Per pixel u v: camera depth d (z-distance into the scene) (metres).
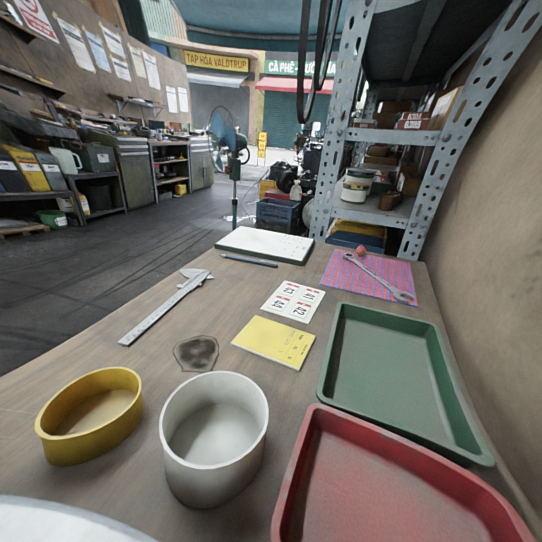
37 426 0.258
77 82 3.424
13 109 5.154
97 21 3.622
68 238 2.853
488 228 0.484
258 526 0.234
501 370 0.361
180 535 0.230
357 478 0.265
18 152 2.701
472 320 0.449
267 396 0.333
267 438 0.290
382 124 1.576
